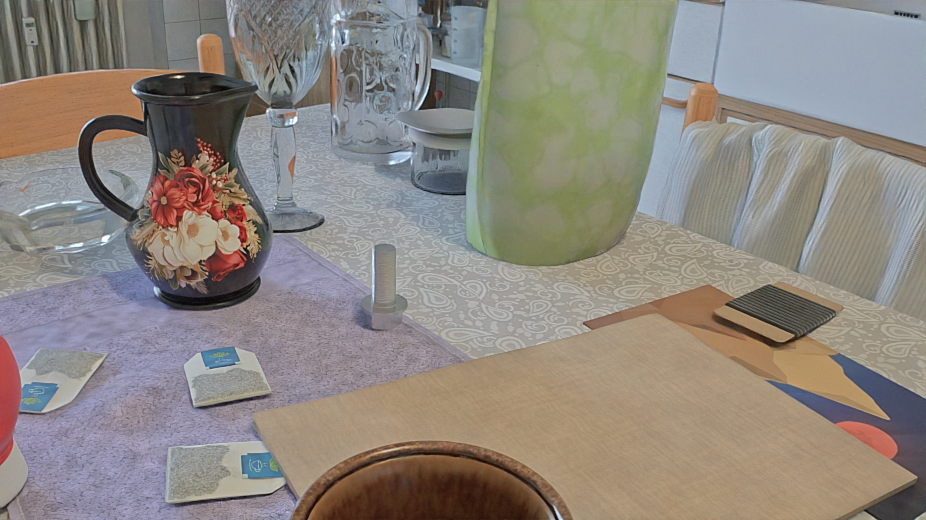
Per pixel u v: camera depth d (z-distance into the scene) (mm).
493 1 601
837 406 526
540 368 545
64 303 603
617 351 569
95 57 3281
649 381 537
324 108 1100
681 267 708
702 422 499
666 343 581
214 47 1076
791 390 541
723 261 719
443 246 728
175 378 517
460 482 310
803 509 432
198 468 437
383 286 576
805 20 1681
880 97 1607
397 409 496
